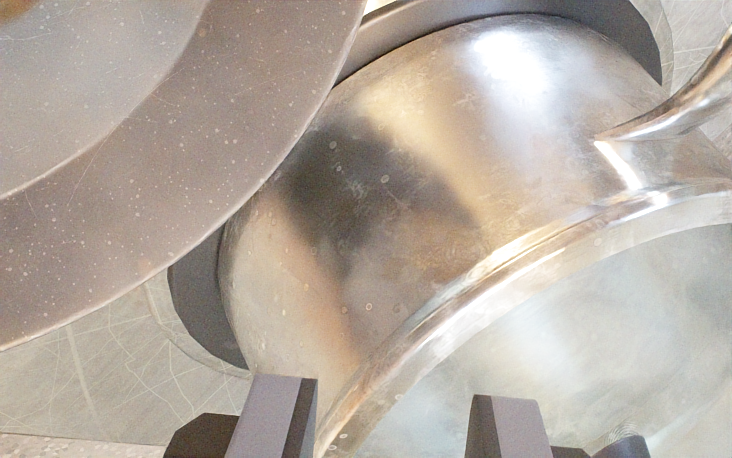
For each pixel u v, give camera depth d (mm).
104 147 249
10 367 319
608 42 298
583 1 300
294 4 224
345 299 253
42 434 352
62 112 239
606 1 304
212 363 358
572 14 302
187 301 320
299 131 236
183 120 245
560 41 281
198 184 246
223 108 241
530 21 285
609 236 230
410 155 257
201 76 241
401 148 259
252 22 231
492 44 274
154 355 348
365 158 262
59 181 250
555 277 231
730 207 246
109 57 233
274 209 276
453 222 244
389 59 276
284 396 106
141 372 351
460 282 234
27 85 229
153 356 348
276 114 237
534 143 251
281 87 234
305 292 263
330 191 264
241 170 243
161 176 248
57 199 250
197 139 245
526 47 275
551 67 271
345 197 261
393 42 277
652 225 235
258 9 229
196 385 372
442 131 257
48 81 231
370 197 257
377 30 272
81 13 222
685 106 238
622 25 316
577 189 242
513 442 100
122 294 250
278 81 234
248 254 285
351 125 268
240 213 289
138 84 243
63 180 250
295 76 232
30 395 333
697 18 344
